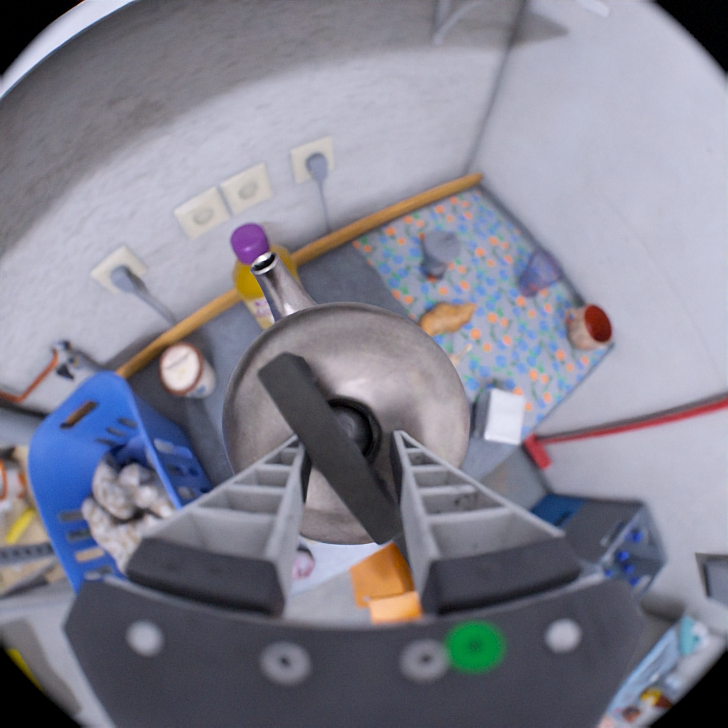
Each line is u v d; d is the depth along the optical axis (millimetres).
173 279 552
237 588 50
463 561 59
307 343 134
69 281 367
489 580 53
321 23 260
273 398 105
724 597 292
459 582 54
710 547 441
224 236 549
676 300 438
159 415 487
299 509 95
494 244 724
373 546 532
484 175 759
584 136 430
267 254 165
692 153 241
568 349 652
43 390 477
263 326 605
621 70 251
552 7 242
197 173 393
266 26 232
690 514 534
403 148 602
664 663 363
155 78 217
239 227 403
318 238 737
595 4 130
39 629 445
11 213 198
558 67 355
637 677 379
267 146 428
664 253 418
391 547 1312
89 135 218
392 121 512
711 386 410
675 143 261
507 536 77
